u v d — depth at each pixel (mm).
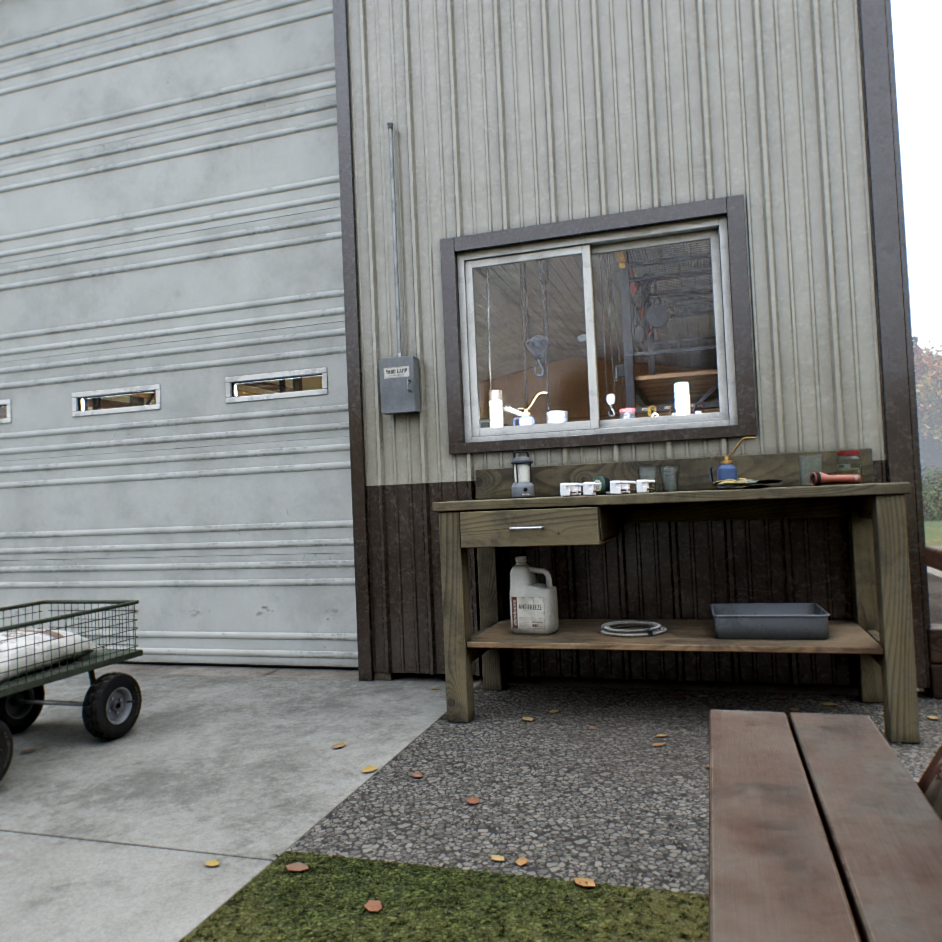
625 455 3451
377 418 3789
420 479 3737
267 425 4212
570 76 3555
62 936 1605
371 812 2176
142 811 2256
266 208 4228
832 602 3188
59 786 2493
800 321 3247
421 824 2082
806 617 2767
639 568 3416
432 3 3763
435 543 3707
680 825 2007
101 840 2071
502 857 1862
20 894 1792
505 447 3584
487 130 3665
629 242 3517
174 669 4254
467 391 3683
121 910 1700
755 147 3312
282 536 4170
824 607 3198
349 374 3830
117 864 1923
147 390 4444
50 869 1912
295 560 4144
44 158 4702
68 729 3150
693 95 3392
